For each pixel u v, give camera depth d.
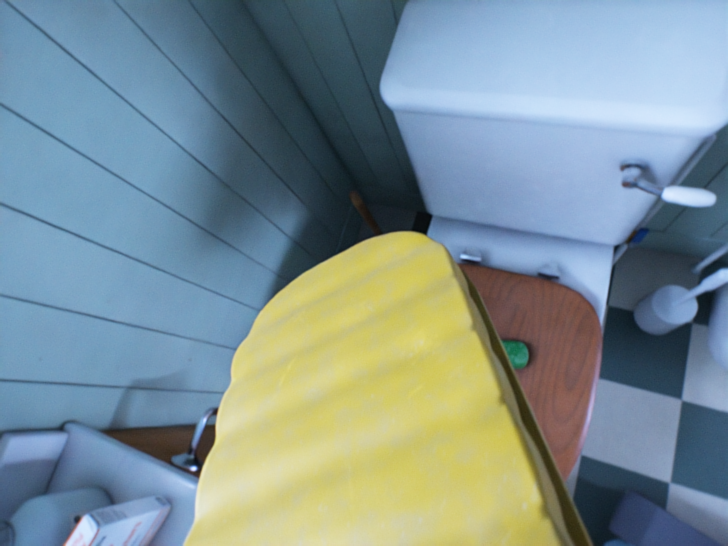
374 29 0.716
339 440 0.106
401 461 0.093
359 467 0.098
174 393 0.783
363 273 0.159
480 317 0.123
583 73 0.501
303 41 0.793
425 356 0.112
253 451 0.118
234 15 0.726
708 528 0.989
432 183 0.776
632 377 1.113
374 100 0.909
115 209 0.597
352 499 0.092
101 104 0.548
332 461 0.104
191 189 0.720
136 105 0.593
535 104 0.509
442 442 0.091
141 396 0.712
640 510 0.938
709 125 0.454
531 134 0.561
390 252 0.159
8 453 0.502
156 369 0.731
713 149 0.754
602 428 1.100
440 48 0.565
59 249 0.537
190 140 0.695
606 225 0.737
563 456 0.714
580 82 0.499
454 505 0.081
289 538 0.093
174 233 0.705
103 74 0.541
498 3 0.560
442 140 0.634
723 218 0.946
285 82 0.898
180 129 0.672
